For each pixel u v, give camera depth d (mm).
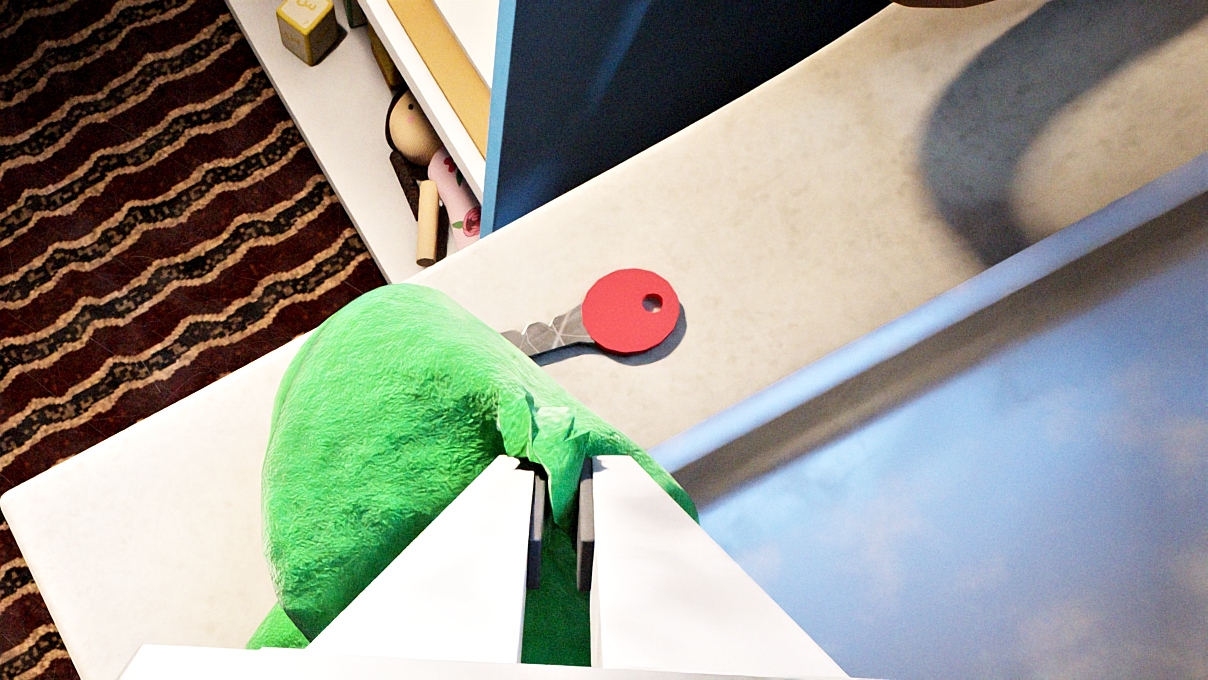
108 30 1012
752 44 524
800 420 232
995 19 256
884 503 235
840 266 249
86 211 980
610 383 250
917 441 237
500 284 258
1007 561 230
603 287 252
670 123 552
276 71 921
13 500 262
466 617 120
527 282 257
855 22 560
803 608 233
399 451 178
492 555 135
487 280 259
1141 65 250
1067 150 248
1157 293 237
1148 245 234
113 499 259
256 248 954
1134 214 227
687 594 121
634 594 122
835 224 251
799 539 236
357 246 943
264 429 258
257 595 250
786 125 257
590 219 258
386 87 906
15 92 1011
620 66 482
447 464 175
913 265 247
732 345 249
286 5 885
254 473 256
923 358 233
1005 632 227
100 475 261
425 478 177
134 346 949
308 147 967
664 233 256
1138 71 250
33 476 937
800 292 249
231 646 249
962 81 254
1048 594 228
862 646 230
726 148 258
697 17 479
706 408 247
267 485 194
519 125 485
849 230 251
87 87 1004
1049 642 226
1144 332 236
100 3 1018
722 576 125
